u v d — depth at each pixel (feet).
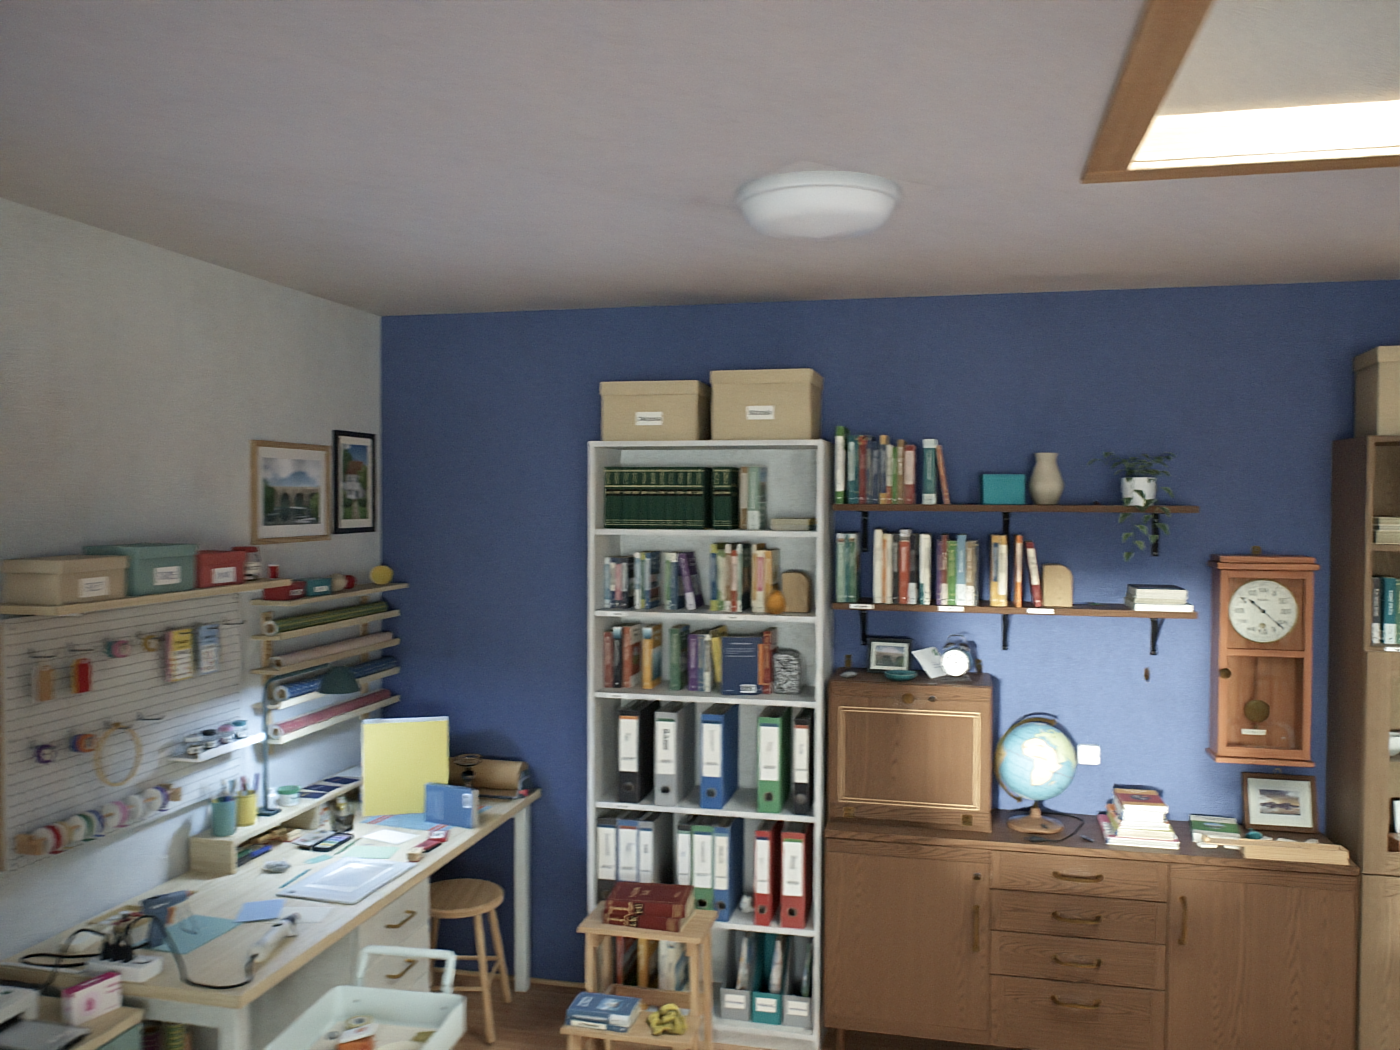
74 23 5.389
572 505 13.651
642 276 11.561
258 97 6.391
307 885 10.190
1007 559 12.486
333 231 9.637
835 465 12.904
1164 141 7.496
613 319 13.479
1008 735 11.860
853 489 12.224
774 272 11.327
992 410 12.487
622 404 12.430
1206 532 12.004
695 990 11.232
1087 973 11.200
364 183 8.150
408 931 10.592
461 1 5.141
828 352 12.893
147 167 7.765
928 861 11.537
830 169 7.758
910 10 5.217
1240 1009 10.878
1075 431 12.289
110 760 9.568
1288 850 10.777
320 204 8.743
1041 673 12.429
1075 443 12.292
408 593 14.183
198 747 10.346
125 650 9.511
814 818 11.989
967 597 11.913
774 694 12.413
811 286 12.071
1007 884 11.360
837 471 12.187
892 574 12.112
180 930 9.183
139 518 10.055
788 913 12.103
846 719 11.913
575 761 13.717
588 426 13.582
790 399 12.001
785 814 12.083
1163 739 12.151
